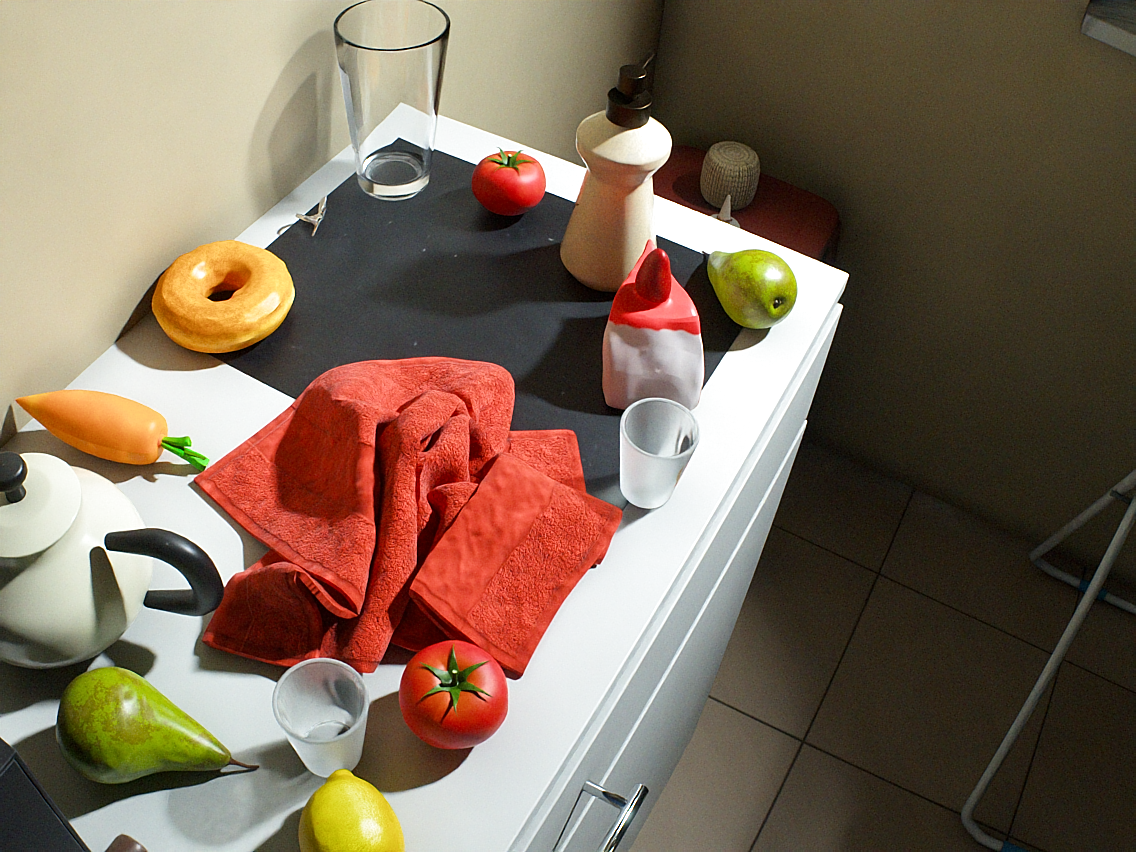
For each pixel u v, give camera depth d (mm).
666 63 1575
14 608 551
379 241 874
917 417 1759
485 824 570
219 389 759
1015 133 1367
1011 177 1411
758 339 832
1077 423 1601
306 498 688
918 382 1714
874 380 1758
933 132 1431
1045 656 1644
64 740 528
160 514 685
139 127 709
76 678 548
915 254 1570
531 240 887
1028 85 1314
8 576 550
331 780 543
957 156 1435
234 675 615
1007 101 1345
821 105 1494
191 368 770
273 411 750
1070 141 1331
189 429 733
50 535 550
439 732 566
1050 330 1527
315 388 744
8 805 420
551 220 906
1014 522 1789
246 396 757
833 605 1689
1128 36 1171
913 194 1509
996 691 1598
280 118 852
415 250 869
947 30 1326
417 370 776
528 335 815
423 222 893
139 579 597
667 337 747
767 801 1466
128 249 754
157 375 763
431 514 657
